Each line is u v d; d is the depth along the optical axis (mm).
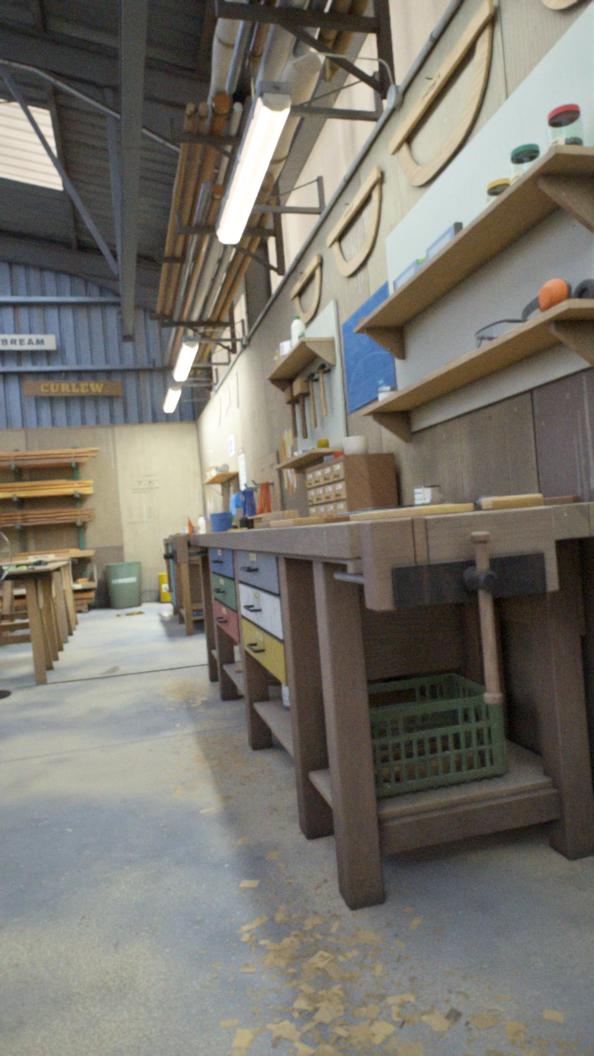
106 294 9477
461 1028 1178
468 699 1748
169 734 3062
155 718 3351
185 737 2997
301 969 1366
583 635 1750
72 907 1672
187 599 6020
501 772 1766
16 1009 1319
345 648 1567
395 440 2825
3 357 9160
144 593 9289
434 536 1146
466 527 1160
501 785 1725
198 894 1685
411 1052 1132
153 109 5483
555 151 1415
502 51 1892
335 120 3889
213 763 2626
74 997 1340
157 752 2820
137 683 4193
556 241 1699
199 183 5110
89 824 2156
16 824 2202
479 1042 1144
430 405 2442
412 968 1344
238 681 3155
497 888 1604
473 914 1508
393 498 2784
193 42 5372
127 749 2893
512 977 1296
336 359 3410
